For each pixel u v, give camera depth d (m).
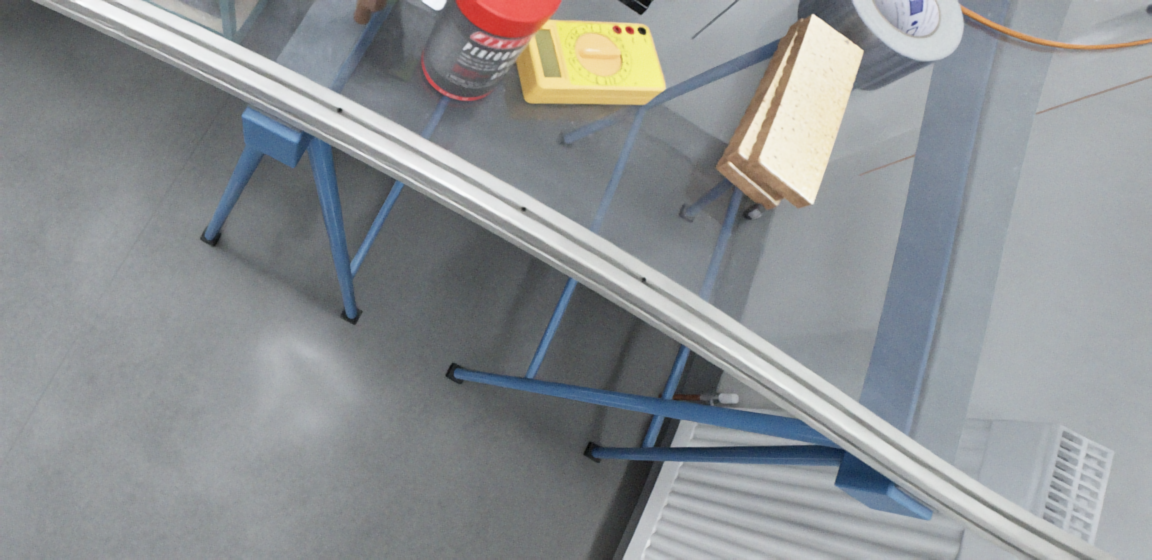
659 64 0.354
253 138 0.426
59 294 1.142
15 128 1.204
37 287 1.144
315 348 1.125
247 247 1.159
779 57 0.364
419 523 1.069
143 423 1.100
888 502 0.364
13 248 1.158
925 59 0.335
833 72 0.341
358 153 0.375
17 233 1.164
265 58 0.366
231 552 1.060
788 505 0.670
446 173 0.352
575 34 0.357
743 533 0.719
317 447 1.093
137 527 1.067
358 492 1.079
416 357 1.123
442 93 0.371
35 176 1.185
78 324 1.132
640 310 0.356
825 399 0.336
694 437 0.921
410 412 1.105
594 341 1.129
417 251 1.159
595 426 1.100
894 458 0.322
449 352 1.125
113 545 1.061
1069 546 0.312
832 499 0.611
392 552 1.060
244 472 1.085
